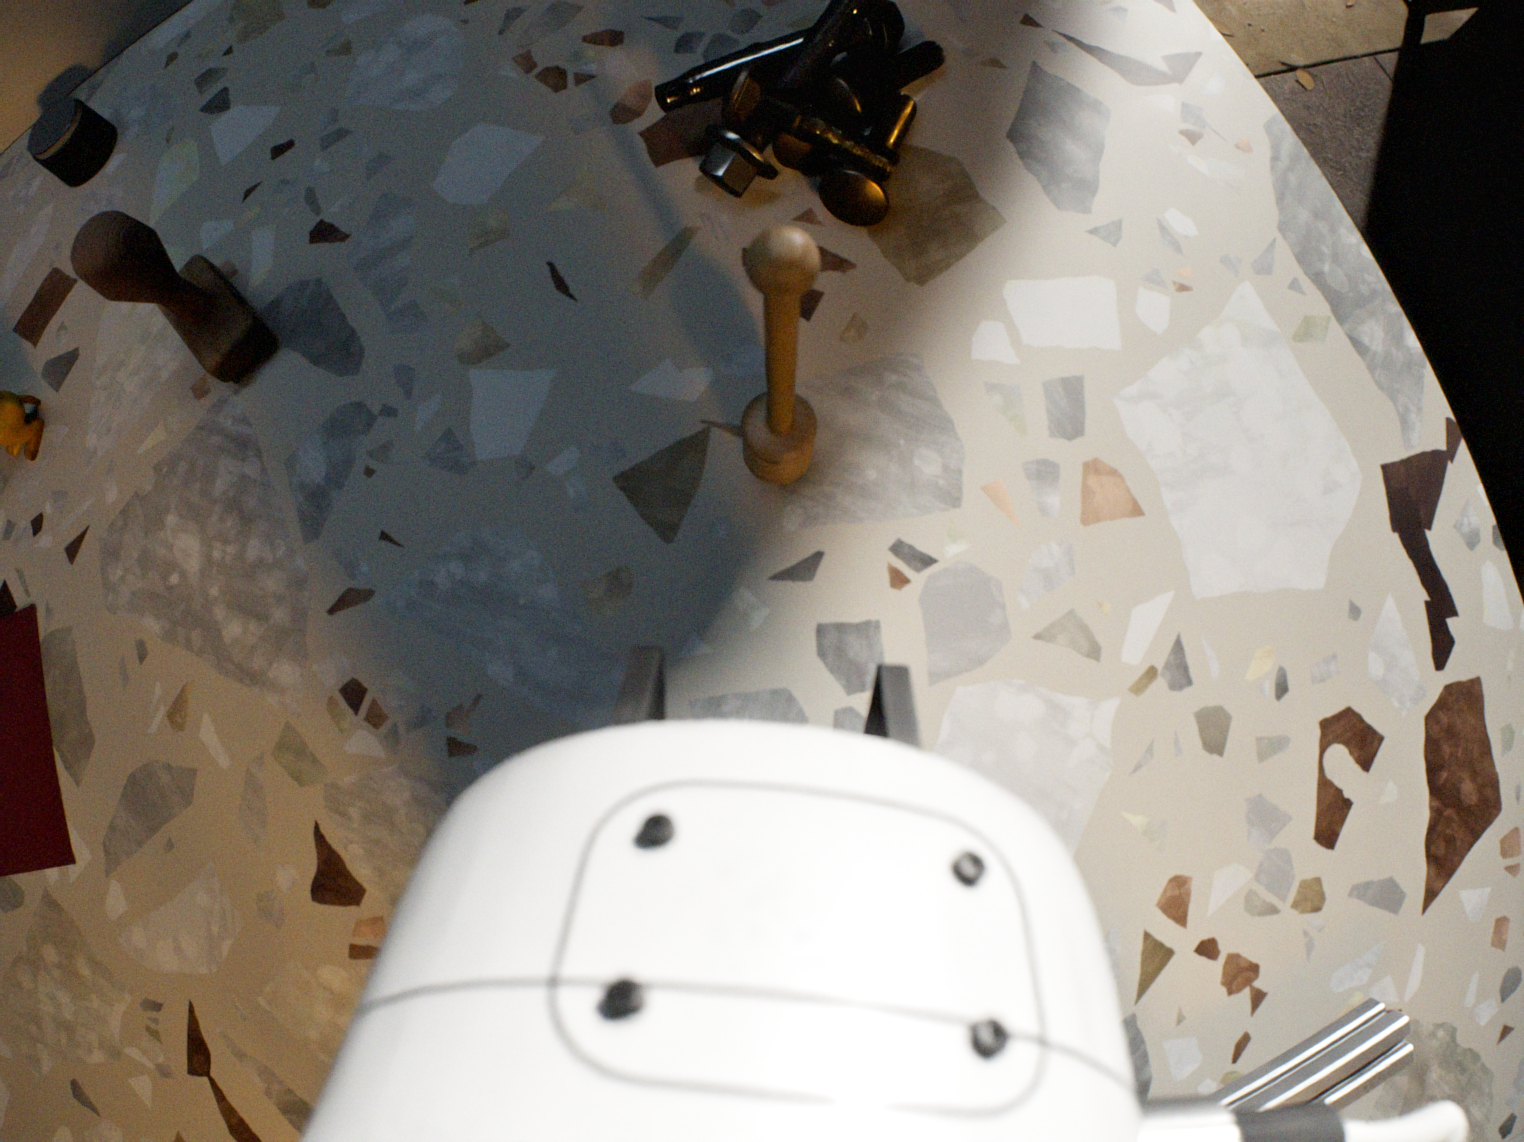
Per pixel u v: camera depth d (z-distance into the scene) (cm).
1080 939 5.5
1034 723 20.1
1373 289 18.3
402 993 5.3
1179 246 19.5
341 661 23.1
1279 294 18.9
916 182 20.8
